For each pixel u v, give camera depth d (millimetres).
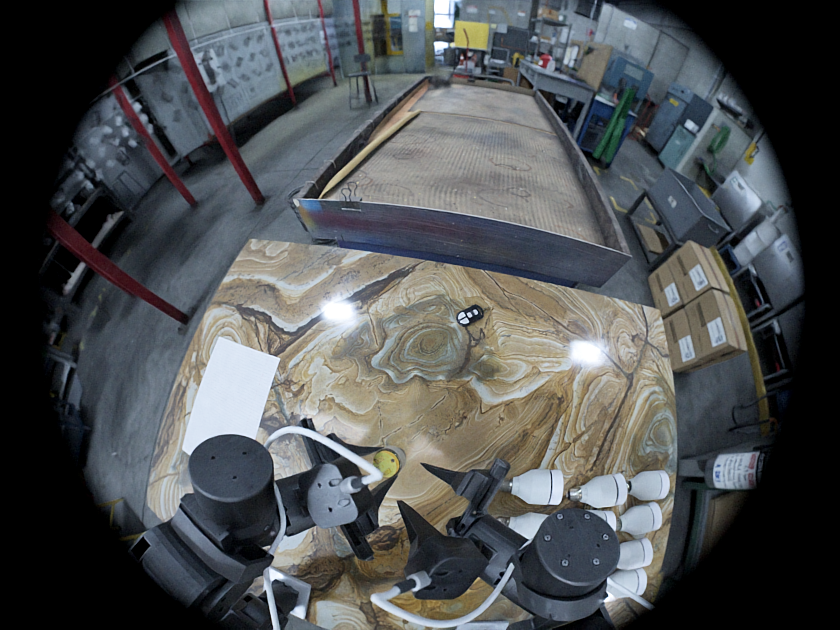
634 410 358
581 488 285
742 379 890
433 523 293
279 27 2102
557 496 253
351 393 406
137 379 1034
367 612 197
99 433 740
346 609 197
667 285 1173
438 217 493
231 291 519
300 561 243
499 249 535
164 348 1173
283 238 1620
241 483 98
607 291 1351
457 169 640
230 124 2261
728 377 933
